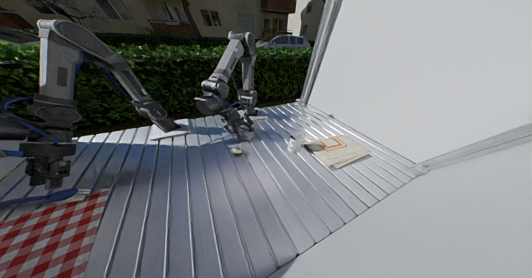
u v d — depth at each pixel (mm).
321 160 494
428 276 109
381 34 439
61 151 334
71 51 301
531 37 253
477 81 322
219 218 333
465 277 96
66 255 267
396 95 474
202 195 378
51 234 293
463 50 321
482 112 335
